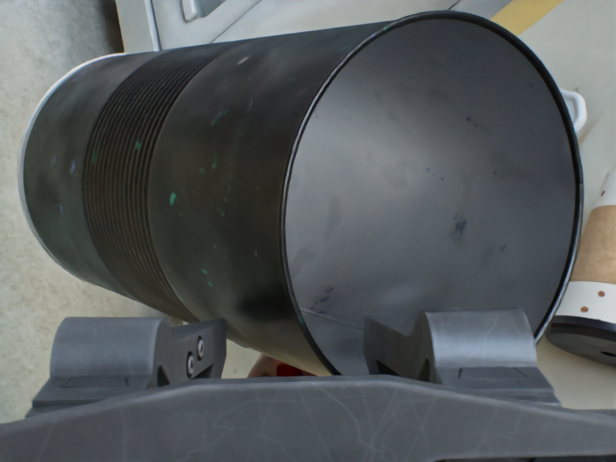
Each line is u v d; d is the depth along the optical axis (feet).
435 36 0.853
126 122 0.971
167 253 0.883
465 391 0.450
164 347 0.604
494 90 0.896
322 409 0.445
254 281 0.750
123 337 0.581
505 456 0.451
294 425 0.446
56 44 4.046
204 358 0.731
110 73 1.117
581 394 2.032
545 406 0.451
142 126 0.934
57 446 0.447
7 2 3.962
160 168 0.874
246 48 0.893
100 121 1.030
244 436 0.447
